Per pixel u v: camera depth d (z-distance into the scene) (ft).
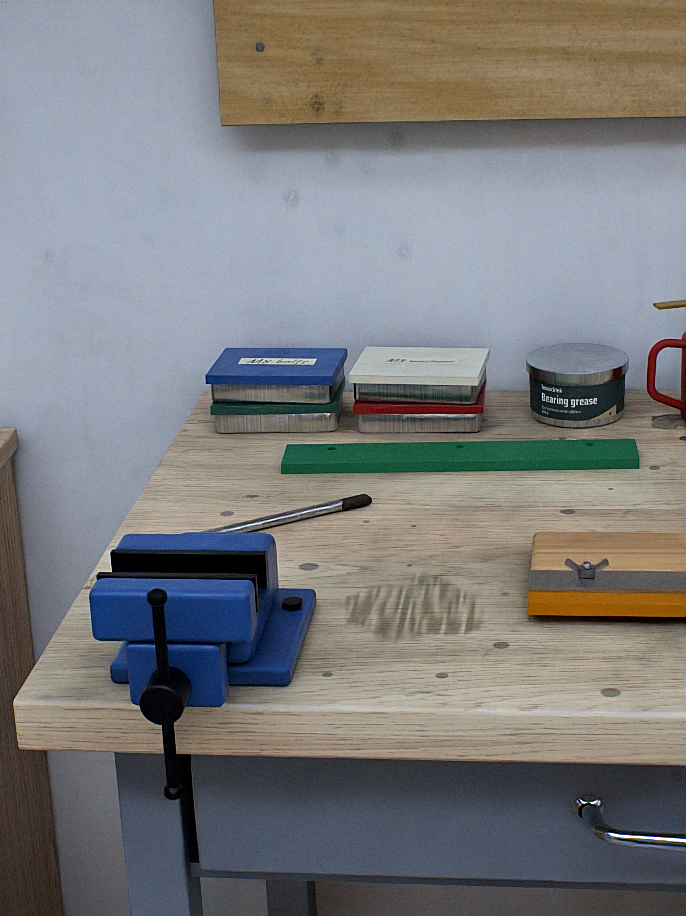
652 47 5.354
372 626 4.283
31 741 4.040
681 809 4.110
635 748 3.868
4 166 5.822
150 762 4.242
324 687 4.008
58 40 5.664
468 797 4.165
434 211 5.705
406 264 5.773
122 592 3.745
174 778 3.765
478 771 4.139
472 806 4.172
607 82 5.404
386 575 4.550
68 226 5.864
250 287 5.859
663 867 4.166
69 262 5.904
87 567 6.265
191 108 5.687
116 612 3.755
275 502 5.035
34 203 5.851
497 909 6.529
